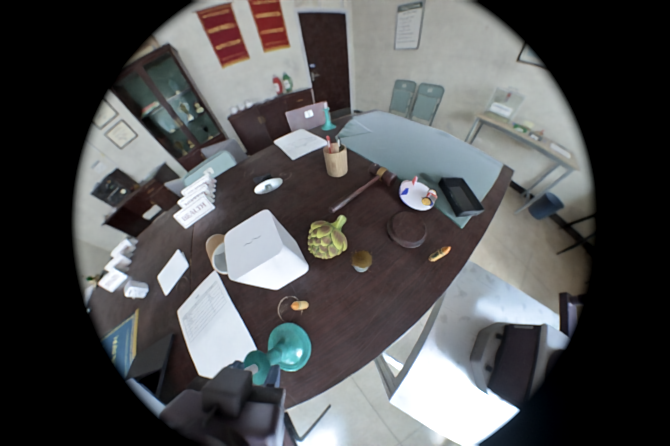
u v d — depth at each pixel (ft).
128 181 3.878
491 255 2.883
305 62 5.681
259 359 0.459
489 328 0.849
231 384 0.214
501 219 3.387
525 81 1.918
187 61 3.036
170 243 1.453
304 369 0.680
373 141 2.064
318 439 1.378
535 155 2.750
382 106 7.655
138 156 3.936
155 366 0.528
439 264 0.941
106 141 2.575
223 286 1.045
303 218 1.359
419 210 1.239
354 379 2.037
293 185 1.667
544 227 2.844
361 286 0.951
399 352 2.211
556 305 1.649
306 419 1.626
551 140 2.074
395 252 1.054
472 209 1.028
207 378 0.250
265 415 0.190
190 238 1.440
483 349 0.735
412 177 1.497
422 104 5.390
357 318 0.835
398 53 4.608
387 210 1.286
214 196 1.845
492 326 0.854
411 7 2.700
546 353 0.346
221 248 1.213
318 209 1.397
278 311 0.910
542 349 0.376
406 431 1.301
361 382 1.987
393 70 5.455
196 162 5.457
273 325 0.855
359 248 1.116
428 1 2.207
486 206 1.148
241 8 2.603
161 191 4.536
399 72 5.305
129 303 0.963
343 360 0.696
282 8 3.228
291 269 0.847
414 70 4.692
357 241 1.152
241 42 3.629
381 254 1.062
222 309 0.929
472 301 1.074
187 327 0.836
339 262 1.073
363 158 1.810
